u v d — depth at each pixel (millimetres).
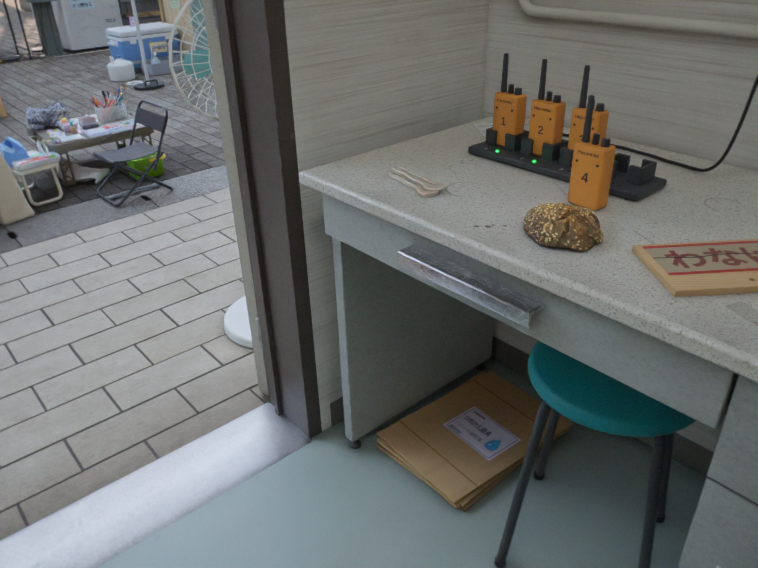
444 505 1402
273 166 1270
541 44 1396
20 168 2906
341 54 1246
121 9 7923
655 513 1050
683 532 1320
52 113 3375
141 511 1402
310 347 1482
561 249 880
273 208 1329
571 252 872
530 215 922
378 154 1267
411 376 1599
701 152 1213
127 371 1863
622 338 787
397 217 1012
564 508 1385
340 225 1181
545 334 883
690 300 754
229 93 1305
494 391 1694
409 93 1401
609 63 1292
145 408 1716
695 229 926
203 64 1685
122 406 1726
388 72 1341
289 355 1517
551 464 1499
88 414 1700
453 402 1659
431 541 1321
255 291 1540
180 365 1883
